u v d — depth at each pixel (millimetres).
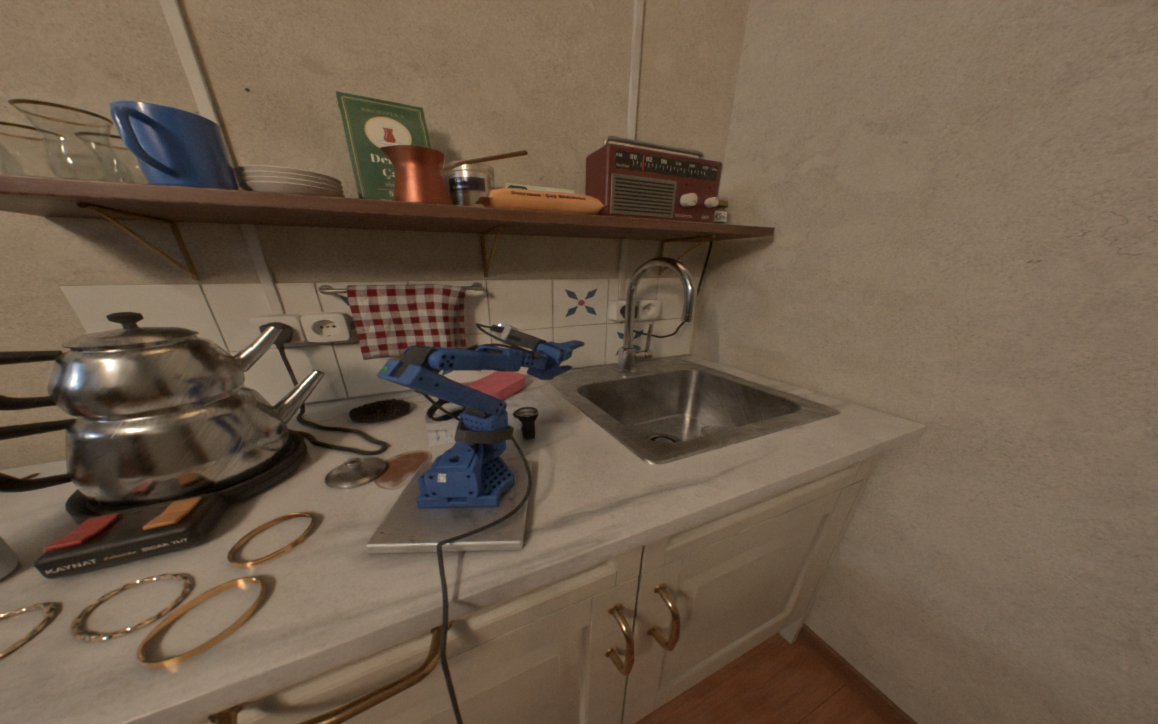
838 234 673
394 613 268
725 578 576
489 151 652
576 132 702
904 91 555
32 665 233
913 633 674
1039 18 434
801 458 485
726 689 799
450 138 619
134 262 516
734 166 847
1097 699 485
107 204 376
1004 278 496
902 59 551
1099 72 405
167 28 450
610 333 917
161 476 348
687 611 568
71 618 264
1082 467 463
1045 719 534
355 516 372
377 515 374
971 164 505
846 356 696
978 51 482
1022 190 469
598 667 505
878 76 581
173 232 513
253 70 494
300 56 508
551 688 474
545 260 775
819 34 645
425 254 671
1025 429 502
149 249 517
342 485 418
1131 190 400
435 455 494
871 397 669
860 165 623
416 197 465
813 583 781
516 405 673
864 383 676
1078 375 454
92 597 281
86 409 323
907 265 588
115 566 310
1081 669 493
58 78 431
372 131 505
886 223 604
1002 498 535
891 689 728
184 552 325
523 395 726
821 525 681
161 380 342
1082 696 497
